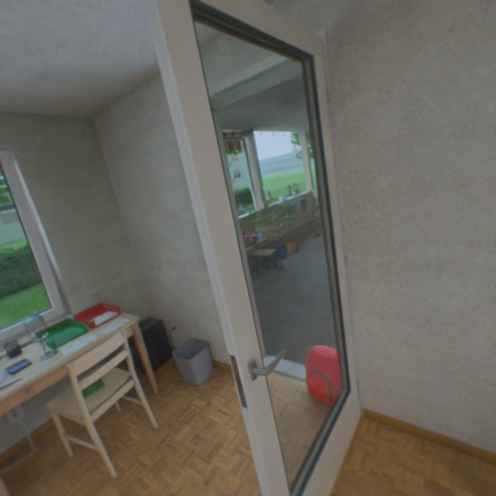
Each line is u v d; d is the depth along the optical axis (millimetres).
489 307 1257
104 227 2638
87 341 2003
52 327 2261
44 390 2263
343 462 1591
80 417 1693
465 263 1255
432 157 1201
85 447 2038
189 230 2254
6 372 1813
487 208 1152
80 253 2470
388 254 1432
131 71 1795
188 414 2142
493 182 1118
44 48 1390
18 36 1274
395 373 1620
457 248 1254
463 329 1345
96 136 2576
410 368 1558
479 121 1086
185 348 2587
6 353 2052
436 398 1529
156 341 2771
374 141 1307
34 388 1724
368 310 1592
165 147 2112
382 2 1140
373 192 1380
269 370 882
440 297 1357
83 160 2487
